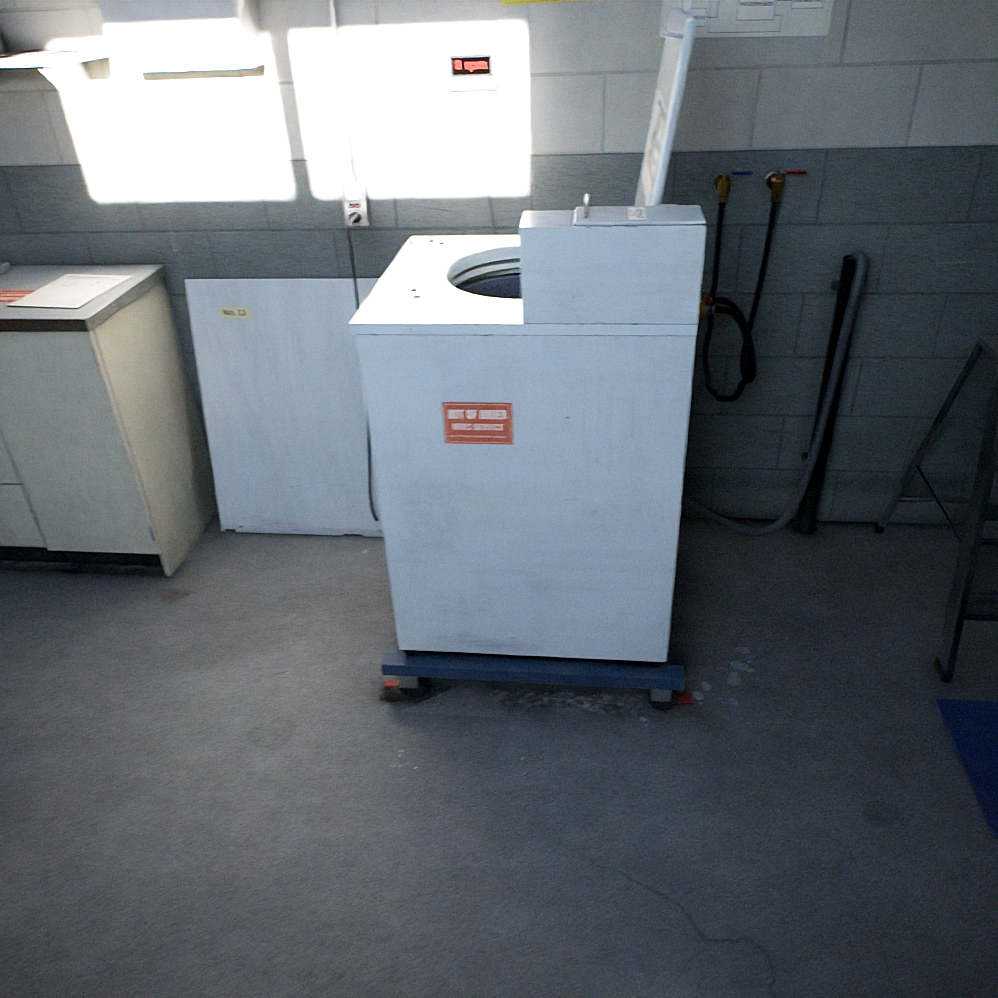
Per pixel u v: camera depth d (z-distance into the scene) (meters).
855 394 2.627
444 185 2.426
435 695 2.266
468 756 2.087
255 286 2.643
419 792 2.002
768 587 2.594
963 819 1.881
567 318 1.667
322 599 2.632
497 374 1.749
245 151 2.437
